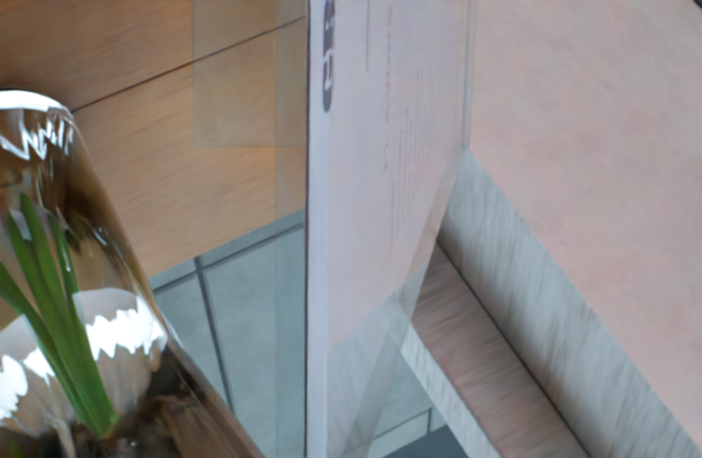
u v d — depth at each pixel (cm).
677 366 59.7
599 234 64.6
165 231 57.6
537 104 70.1
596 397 66.1
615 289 62.5
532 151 68.0
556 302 65.8
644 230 64.7
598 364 64.0
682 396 58.7
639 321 61.3
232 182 57.5
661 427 59.9
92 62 46.7
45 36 44.4
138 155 52.4
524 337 72.5
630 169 67.2
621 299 62.1
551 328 68.0
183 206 56.9
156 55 48.3
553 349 69.0
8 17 42.8
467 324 75.8
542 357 71.1
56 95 47.0
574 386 68.4
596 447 69.1
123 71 48.0
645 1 75.3
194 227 58.6
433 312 76.4
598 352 63.4
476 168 68.3
